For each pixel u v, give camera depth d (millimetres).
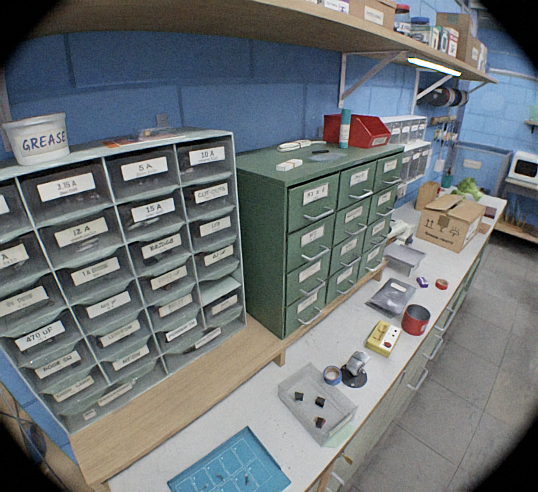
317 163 590
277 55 680
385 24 609
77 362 442
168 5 326
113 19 356
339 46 712
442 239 1210
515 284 2329
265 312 688
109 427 486
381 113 1130
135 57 471
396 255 1060
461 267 1079
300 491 464
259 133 734
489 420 1311
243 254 670
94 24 363
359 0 529
